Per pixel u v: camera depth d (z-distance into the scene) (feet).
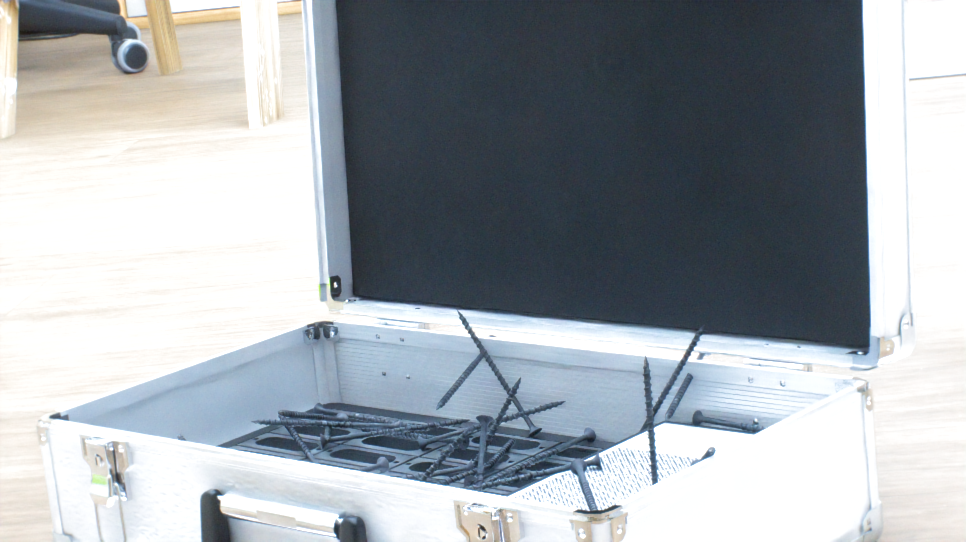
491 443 4.910
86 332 6.889
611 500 4.164
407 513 4.011
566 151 4.852
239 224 8.338
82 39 15.670
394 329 5.125
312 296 7.035
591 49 4.766
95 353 6.611
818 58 4.398
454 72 5.033
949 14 11.855
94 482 4.546
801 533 4.157
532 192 4.932
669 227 4.699
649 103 4.686
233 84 12.356
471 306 5.102
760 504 4.051
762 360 4.497
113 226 8.576
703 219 4.637
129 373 6.335
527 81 4.896
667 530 3.847
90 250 8.159
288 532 4.238
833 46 4.372
